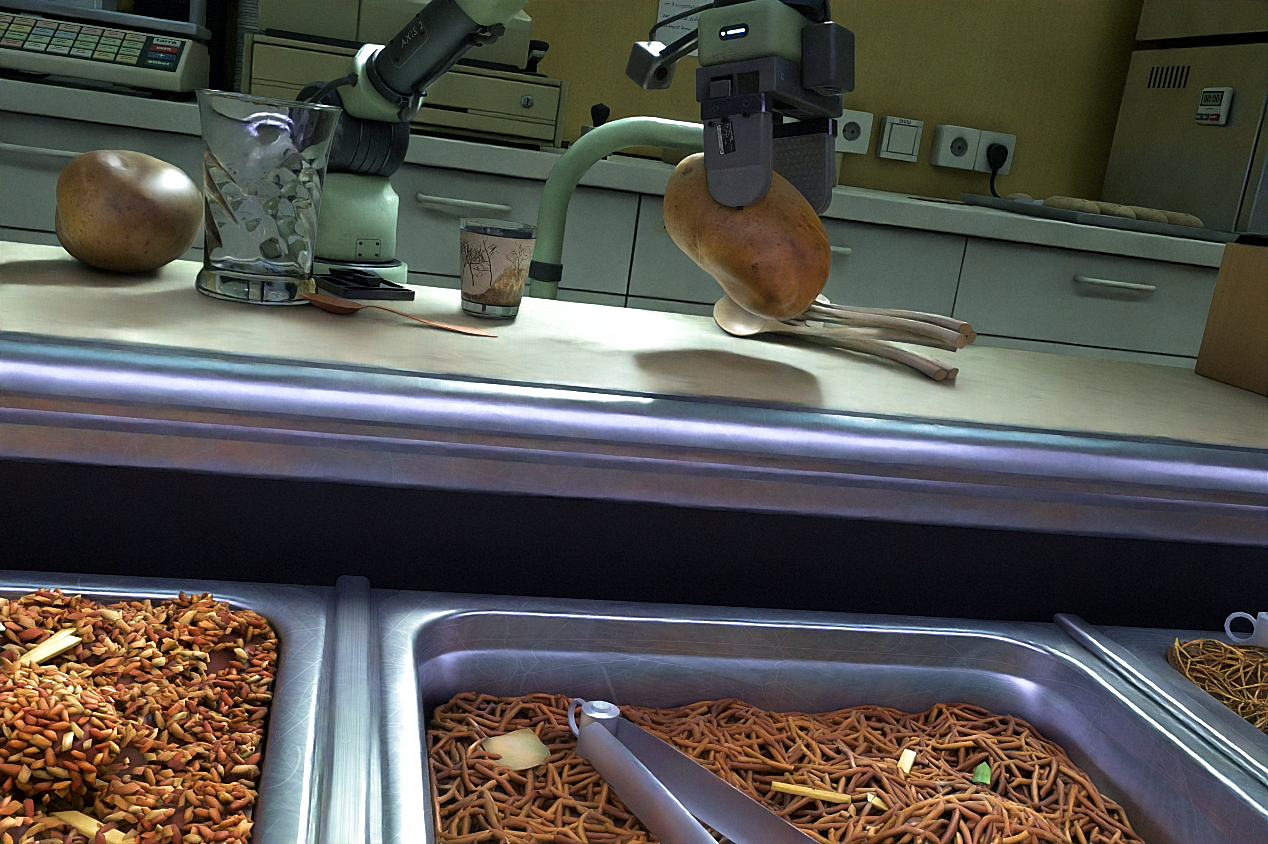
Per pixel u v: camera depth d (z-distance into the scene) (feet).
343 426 1.819
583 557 1.921
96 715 1.184
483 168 5.875
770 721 1.722
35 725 1.154
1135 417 2.413
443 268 6.038
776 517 1.971
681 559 1.956
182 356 1.778
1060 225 6.560
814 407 2.052
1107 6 8.575
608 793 1.494
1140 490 2.129
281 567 1.827
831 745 1.685
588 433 1.879
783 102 2.369
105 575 1.661
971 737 1.752
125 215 2.285
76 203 2.275
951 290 6.617
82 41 5.588
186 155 5.669
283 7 5.650
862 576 2.031
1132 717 1.678
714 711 1.757
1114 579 2.133
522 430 1.856
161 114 5.528
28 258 2.448
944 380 2.534
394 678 1.466
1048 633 1.922
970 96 8.538
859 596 2.039
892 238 6.473
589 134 3.626
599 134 3.615
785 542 1.986
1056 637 1.909
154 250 2.347
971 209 6.571
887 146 8.438
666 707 1.785
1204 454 2.151
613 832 1.430
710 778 1.449
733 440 1.932
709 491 1.926
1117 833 1.582
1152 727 1.640
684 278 6.299
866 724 1.782
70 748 1.132
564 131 8.037
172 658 1.443
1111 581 2.133
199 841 1.107
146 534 1.774
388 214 3.418
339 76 5.683
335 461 1.794
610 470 1.886
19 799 1.135
